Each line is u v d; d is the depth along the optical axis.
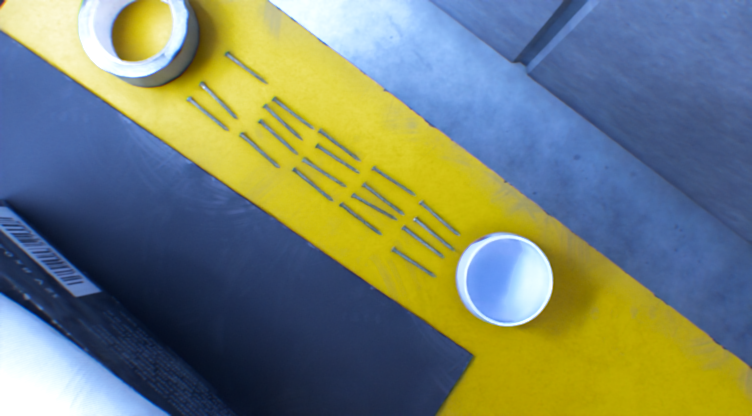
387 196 0.738
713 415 0.732
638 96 1.325
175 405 0.616
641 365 0.733
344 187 0.738
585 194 1.621
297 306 0.729
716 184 1.444
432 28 1.632
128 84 0.741
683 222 1.619
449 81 1.628
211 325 0.728
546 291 0.678
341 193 0.738
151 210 0.732
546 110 1.627
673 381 0.733
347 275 0.731
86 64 0.742
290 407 0.726
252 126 0.740
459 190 0.739
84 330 0.606
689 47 1.053
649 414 0.732
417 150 0.740
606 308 0.735
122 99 0.741
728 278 1.615
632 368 0.733
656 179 1.622
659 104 1.294
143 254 0.731
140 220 0.732
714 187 1.465
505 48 1.573
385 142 0.740
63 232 0.731
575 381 0.733
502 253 0.724
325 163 0.739
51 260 0.686
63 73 0.739
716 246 1.618
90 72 0.742
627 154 1.623
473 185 0.739
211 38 0.743
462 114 1.626
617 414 0.732
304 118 0.741
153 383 0.620
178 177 0.733
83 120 0.735
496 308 0.719
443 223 0.734
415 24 1.632
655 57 1.150
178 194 0.733
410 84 1.628
